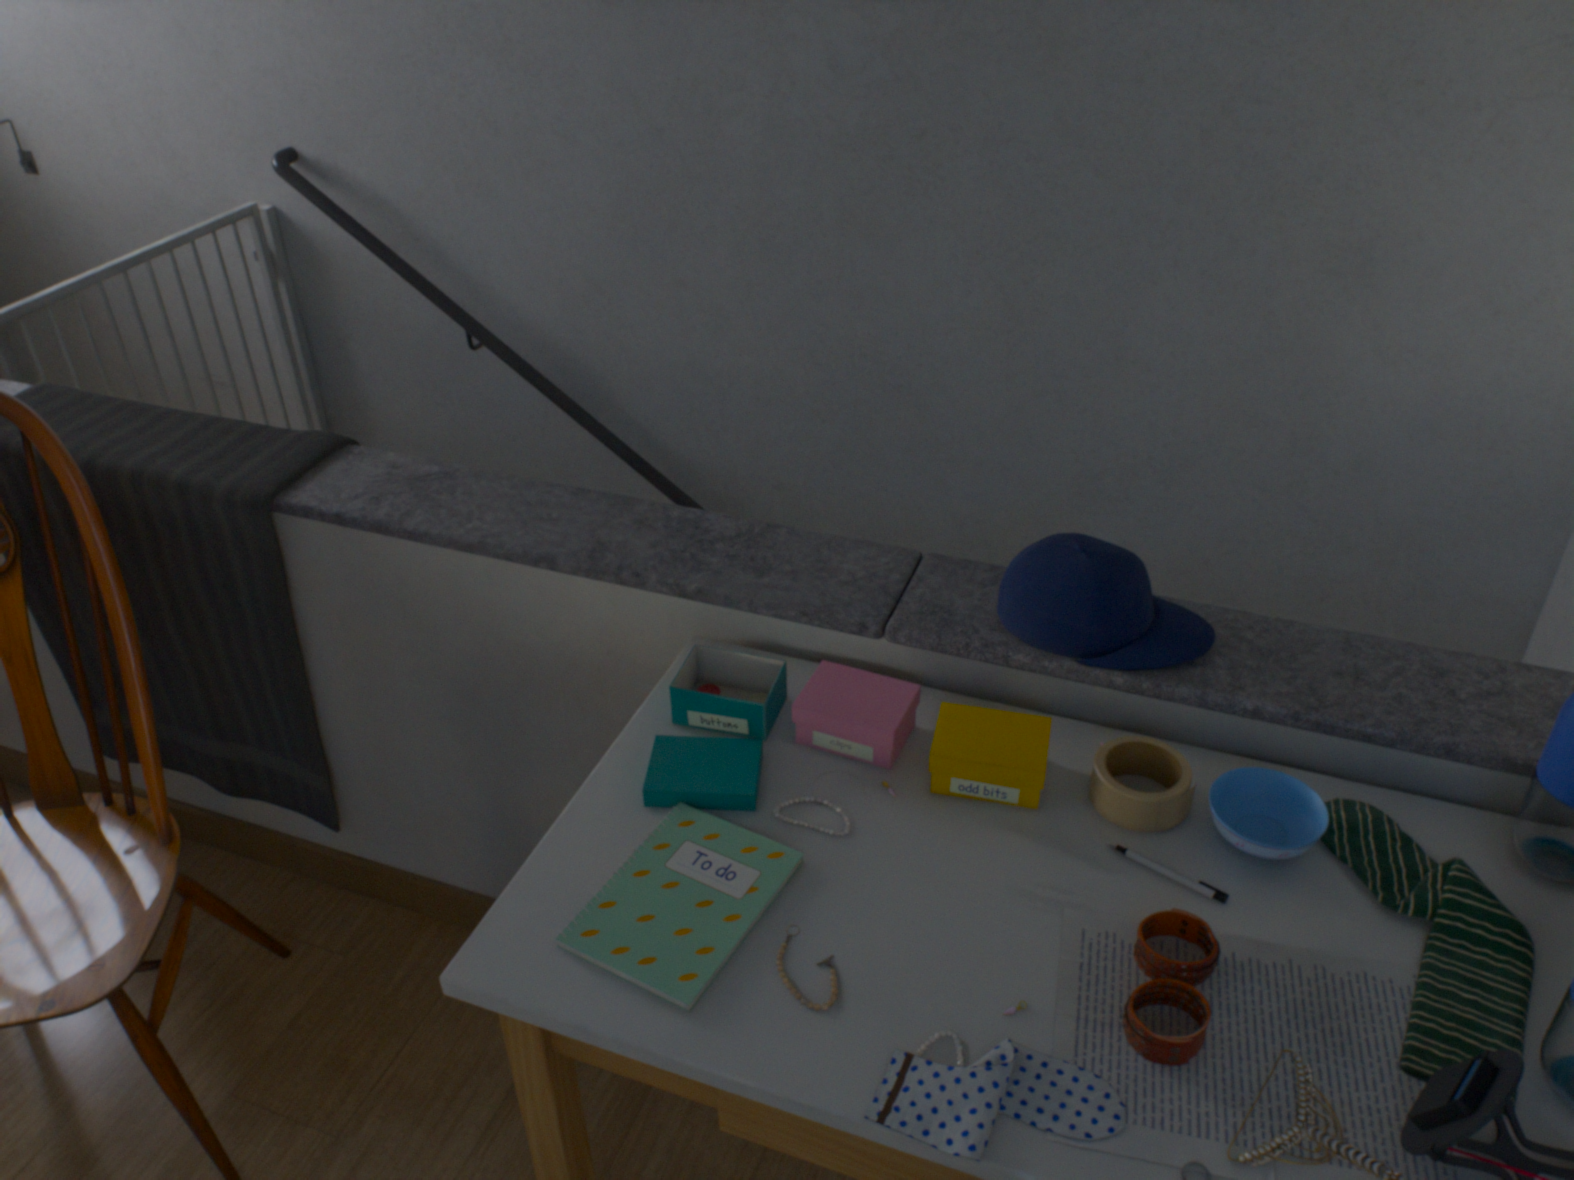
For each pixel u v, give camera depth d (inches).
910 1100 39.33
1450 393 84.22
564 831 49.54
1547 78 72.96
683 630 61.75
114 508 71.88
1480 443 85.23
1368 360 85.03
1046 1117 38.79
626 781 51.83
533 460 117.42
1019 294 91.56
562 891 46.96
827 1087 39.94
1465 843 47.99
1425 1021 41.11
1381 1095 39.26
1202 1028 39.93
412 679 71.65
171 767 85.23
